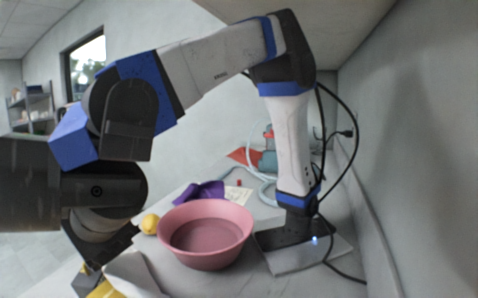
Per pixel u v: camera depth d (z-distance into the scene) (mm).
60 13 1812
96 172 129
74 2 1686
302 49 253
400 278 201
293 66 256
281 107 309
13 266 1133
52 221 103
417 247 181
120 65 114
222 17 363
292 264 369
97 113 110
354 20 333
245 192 730
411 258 188
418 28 180
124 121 117
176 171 1761
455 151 134
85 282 255
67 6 1715
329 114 1171
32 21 1716
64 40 2004
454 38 116
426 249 161
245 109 1372
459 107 126
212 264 359
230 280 353
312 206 391
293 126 313
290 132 322
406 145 251
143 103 126
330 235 410
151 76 130
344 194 655
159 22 1428
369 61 435
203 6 305
